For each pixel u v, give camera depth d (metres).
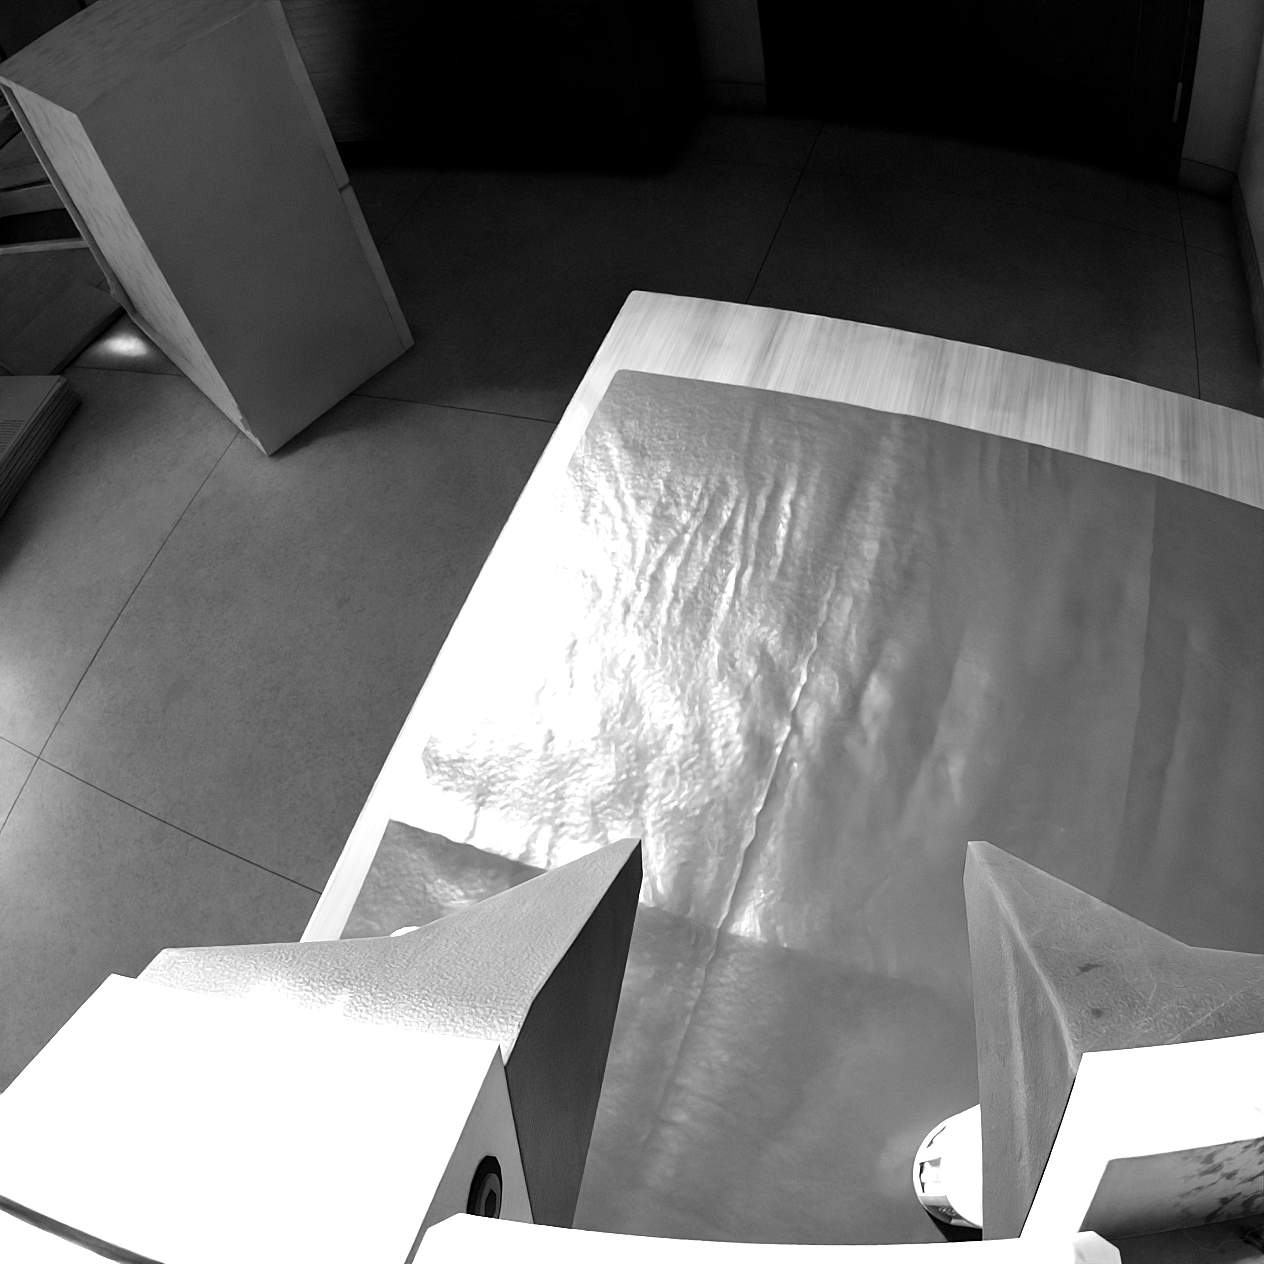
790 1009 0.392
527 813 0.462
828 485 0.530
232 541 1.636
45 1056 0.067
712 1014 0.397
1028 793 0.422
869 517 0.516
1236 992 0.067
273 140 1.351
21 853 1.378
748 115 2.100
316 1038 0.071
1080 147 1.828
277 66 1.270
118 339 2.072
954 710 0.450
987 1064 0.096
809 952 0.401
